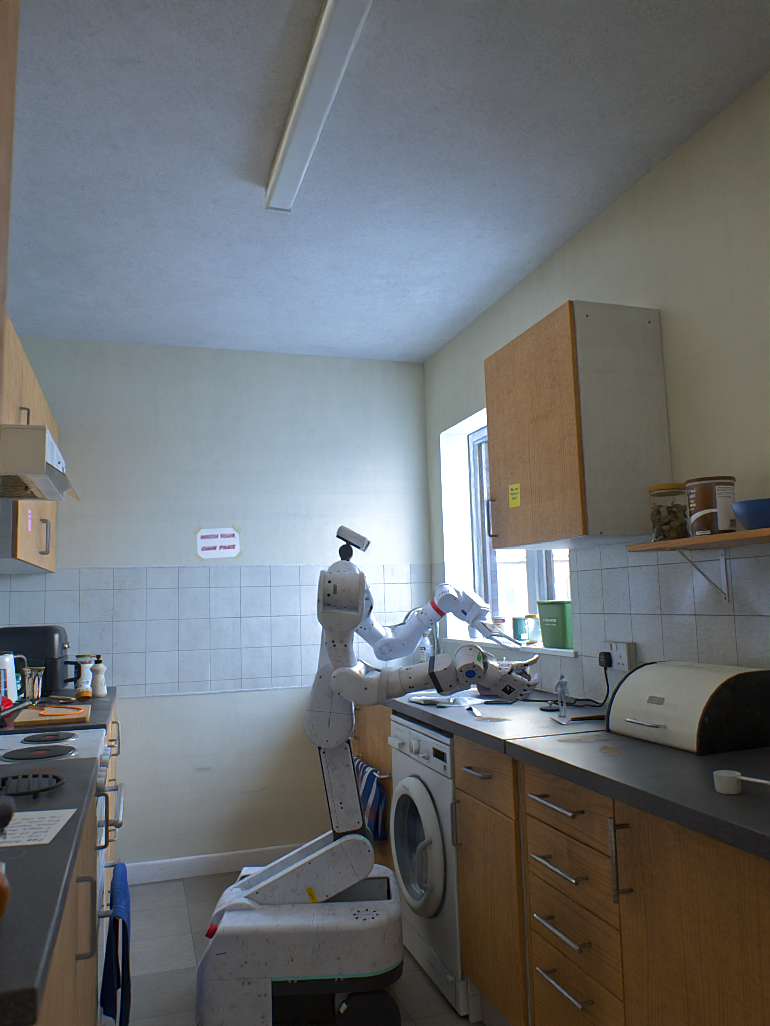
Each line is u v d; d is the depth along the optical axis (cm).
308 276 309.3
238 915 220.7
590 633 268.2
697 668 196.0
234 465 389.3
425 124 211.1
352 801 236.7
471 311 352.6
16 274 298.1
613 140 220.8
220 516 384.1
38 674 286.6
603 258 262.1
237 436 391.6
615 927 159.0
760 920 121.6
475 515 400.1
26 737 224.5
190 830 361.9
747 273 199.2
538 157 228.7
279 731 380.2
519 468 252.0
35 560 286.4
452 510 401.3
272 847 371.6
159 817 358.5
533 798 184.1
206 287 316.9
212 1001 209.3
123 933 205.7
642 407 227.0
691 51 184.2
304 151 209.8
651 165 234.3
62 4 163.8
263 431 396.0
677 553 225.0
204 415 387.7
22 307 331.2
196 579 376.8
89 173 229.9
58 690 347.4
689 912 137.5
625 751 180.4
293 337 380.7
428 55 183.8
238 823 368.9
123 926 205.9
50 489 223.5
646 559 238.8
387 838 299.4
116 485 370.6
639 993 150.9
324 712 234.4
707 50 183.9
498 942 206.6
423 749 259.2
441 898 241.9
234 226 265.9
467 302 341.6
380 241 280.6
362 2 157.0
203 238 274.0
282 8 167.5
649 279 238.2
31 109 198.8
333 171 233.4
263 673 381.2
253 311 344.9
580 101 202.7
